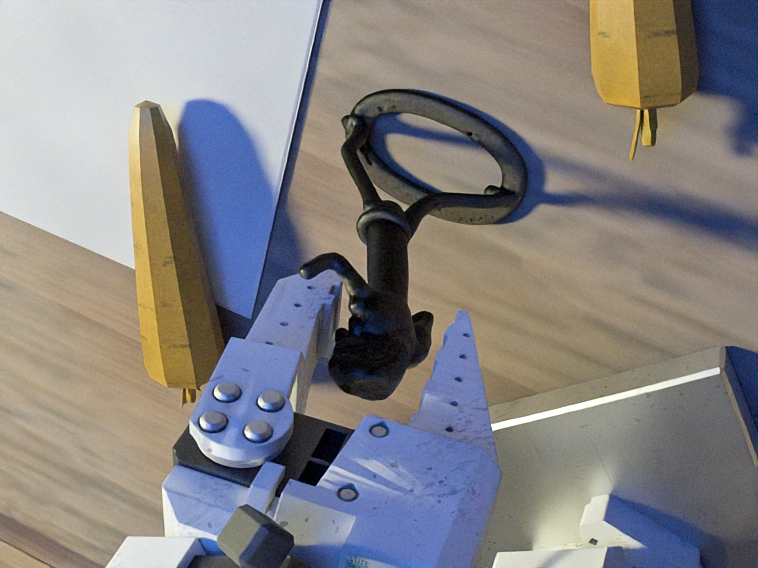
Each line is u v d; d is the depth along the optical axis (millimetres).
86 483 536
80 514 554
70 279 461
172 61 377
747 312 333
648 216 332
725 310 336
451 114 339
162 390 473
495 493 217
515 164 339
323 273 290
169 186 385
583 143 329
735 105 299
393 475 213
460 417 238
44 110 414
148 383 475
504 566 361
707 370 334
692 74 280
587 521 370
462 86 337
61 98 407
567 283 358
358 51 346
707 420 342
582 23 308
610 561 342
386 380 256
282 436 218
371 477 213
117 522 543
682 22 272
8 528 585
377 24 338
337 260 278
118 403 491
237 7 354
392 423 226
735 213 317
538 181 343
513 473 391
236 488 217
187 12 363
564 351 373
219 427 219
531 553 361
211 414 221
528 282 365
